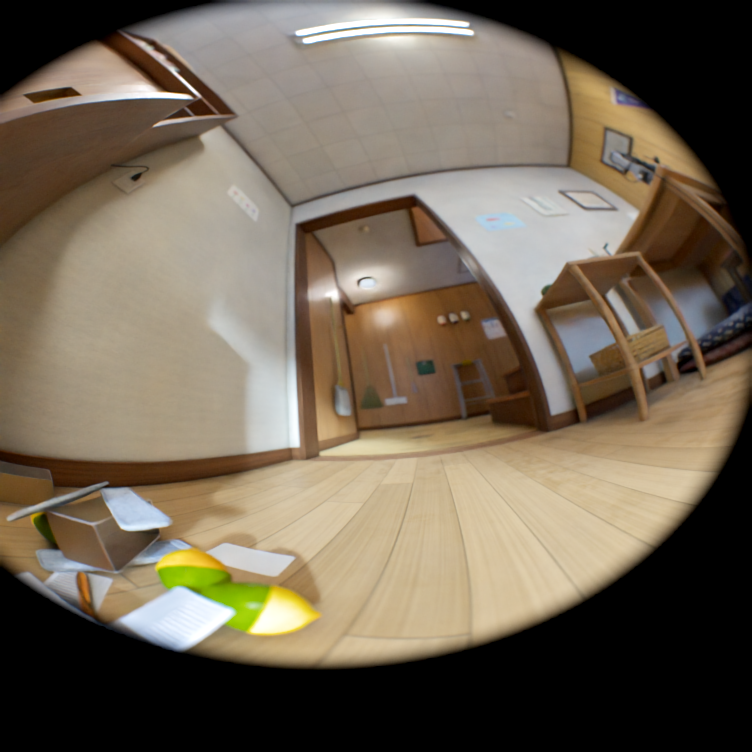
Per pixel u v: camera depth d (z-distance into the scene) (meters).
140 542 0.100
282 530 0.205
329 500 0.339
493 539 0.103
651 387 0.337
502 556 0.066
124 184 0.434
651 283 0.456
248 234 1.108
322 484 0.462
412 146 1.280
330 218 1.671
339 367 1.692
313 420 1.012
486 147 1.129
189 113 0.348
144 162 0.492
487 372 2.631
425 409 2.734
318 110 0.966
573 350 0.625
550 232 0.871
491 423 1.322
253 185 1.310
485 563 0.065
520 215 1.001
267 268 1.209
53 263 0.287
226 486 0.417
